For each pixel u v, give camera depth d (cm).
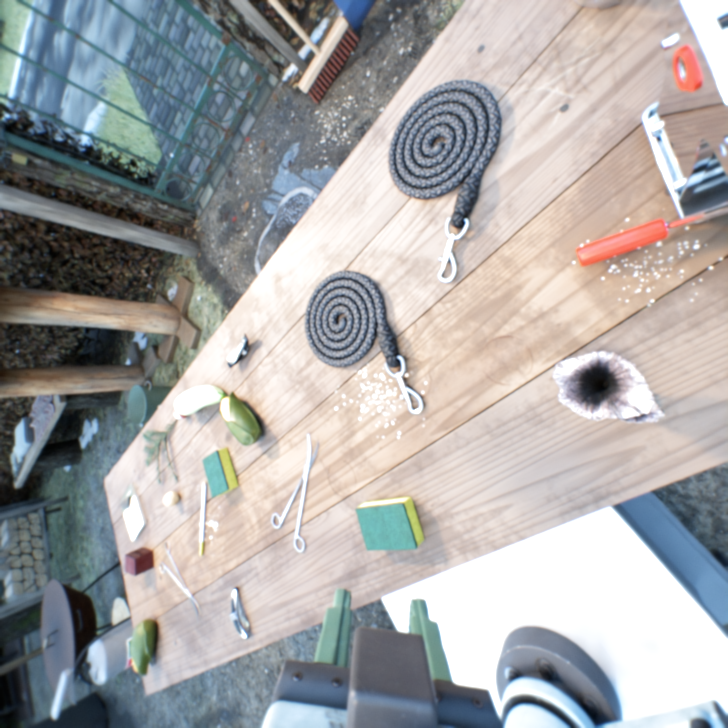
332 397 65.3
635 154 40.0
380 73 154.0
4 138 159.5
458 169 51.0
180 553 95.3
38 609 375.6
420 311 55.3
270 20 177.8
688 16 25.5
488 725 13.5
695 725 34.2
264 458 76.1
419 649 14.1
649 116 39.2
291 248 73.4
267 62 185.6
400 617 66.0
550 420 44.0
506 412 47.2
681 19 26.5
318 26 177.2
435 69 55.3
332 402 65.2
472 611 58.2
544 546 52.4
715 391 35.5
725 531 87.2
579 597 49.6
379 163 60.9
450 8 135.6
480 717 13.7
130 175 248.5
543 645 48.7
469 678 58.2
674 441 37.2
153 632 98.6
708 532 88.9
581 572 49.6
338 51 161.3
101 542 320.2
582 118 43.2
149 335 278.4
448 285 52.7
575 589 49.9
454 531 50.7
